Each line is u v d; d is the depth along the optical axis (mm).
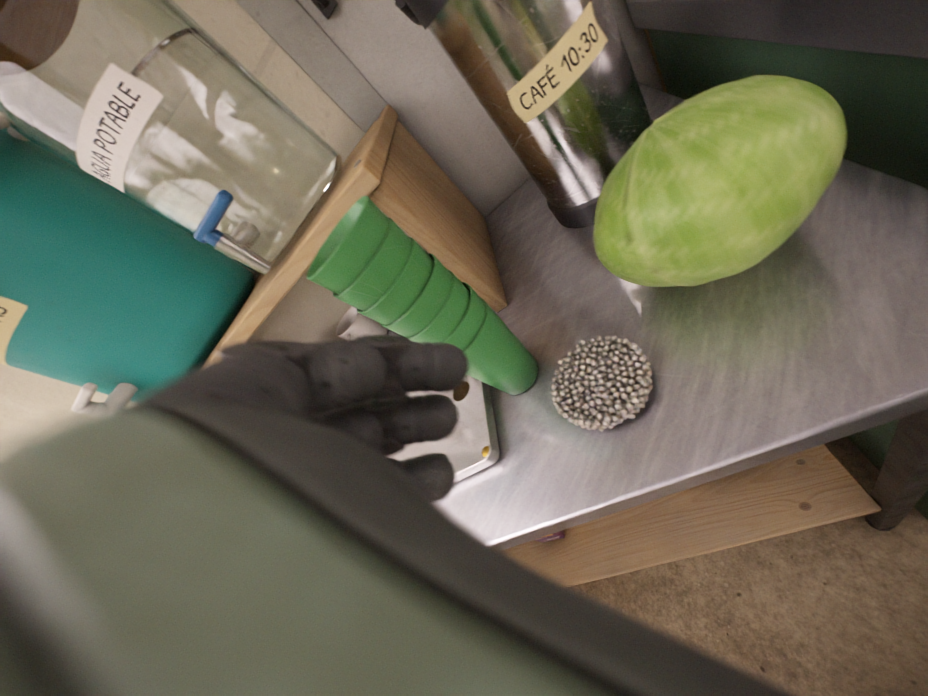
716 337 269
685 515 718
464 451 398
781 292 253
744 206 196
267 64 487
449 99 541
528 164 409
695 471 236
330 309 819
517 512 315
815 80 292
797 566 710
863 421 198
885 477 458
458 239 457
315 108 530
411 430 114
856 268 229
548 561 864
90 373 468
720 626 744
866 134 279
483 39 298
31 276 399
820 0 238
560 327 391
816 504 598
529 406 366
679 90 506
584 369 311
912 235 217
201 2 437
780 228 205
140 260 465
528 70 311
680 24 393
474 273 436
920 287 203
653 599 844
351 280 237
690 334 284
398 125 523
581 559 814
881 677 586
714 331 272
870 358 203
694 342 279
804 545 718
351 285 238
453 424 120
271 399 56
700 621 769
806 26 258
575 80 318
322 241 371
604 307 361
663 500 758
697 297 296
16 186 397
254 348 75
